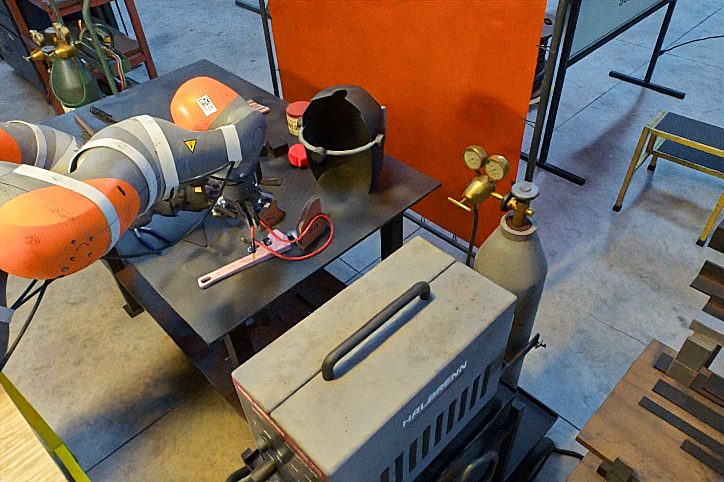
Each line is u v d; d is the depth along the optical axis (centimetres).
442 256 118.7
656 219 268.1
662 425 115.0
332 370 96.1
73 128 183.5
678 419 115.5
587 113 342.2
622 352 213.3
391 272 115.9
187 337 197.4
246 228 142.3
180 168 88.4
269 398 95.3
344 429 90.4
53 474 107.2
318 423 91.4
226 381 183.2
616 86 365.2
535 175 298.3
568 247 256.7
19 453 110.7
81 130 182.3
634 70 380.4
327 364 95.0
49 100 261.3
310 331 105.5
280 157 165.4
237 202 117.9
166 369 217.1
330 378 96.9
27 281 256.5
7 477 107.2
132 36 464.7
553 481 178.5
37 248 66.5
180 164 88.1
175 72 210.9
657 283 238.1
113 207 73.8
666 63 385.7
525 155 307.1
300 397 95.1
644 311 227.4
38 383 215.1
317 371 99.0
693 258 248.0
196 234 140.7
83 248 69.9
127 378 214.9
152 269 132.8
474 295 110.2
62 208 68.1
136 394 209.4
